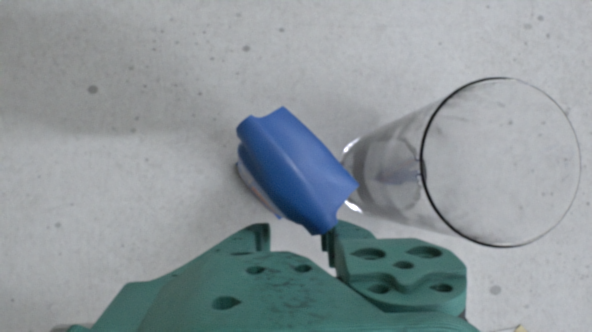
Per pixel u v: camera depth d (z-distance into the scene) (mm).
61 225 224
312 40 243
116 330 74
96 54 229
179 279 84
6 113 223
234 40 238
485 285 248
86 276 224
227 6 238
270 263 77
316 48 243
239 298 66
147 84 231
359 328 58
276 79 239
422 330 57
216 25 237
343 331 58
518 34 257
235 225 234
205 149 233
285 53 241
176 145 232
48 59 226
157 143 231
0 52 224
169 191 230
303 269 76
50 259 222
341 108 243
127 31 231
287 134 126
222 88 236
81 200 225
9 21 225
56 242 223
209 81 235
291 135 126
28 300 220
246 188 235
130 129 229
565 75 259
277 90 239
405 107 247
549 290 253
